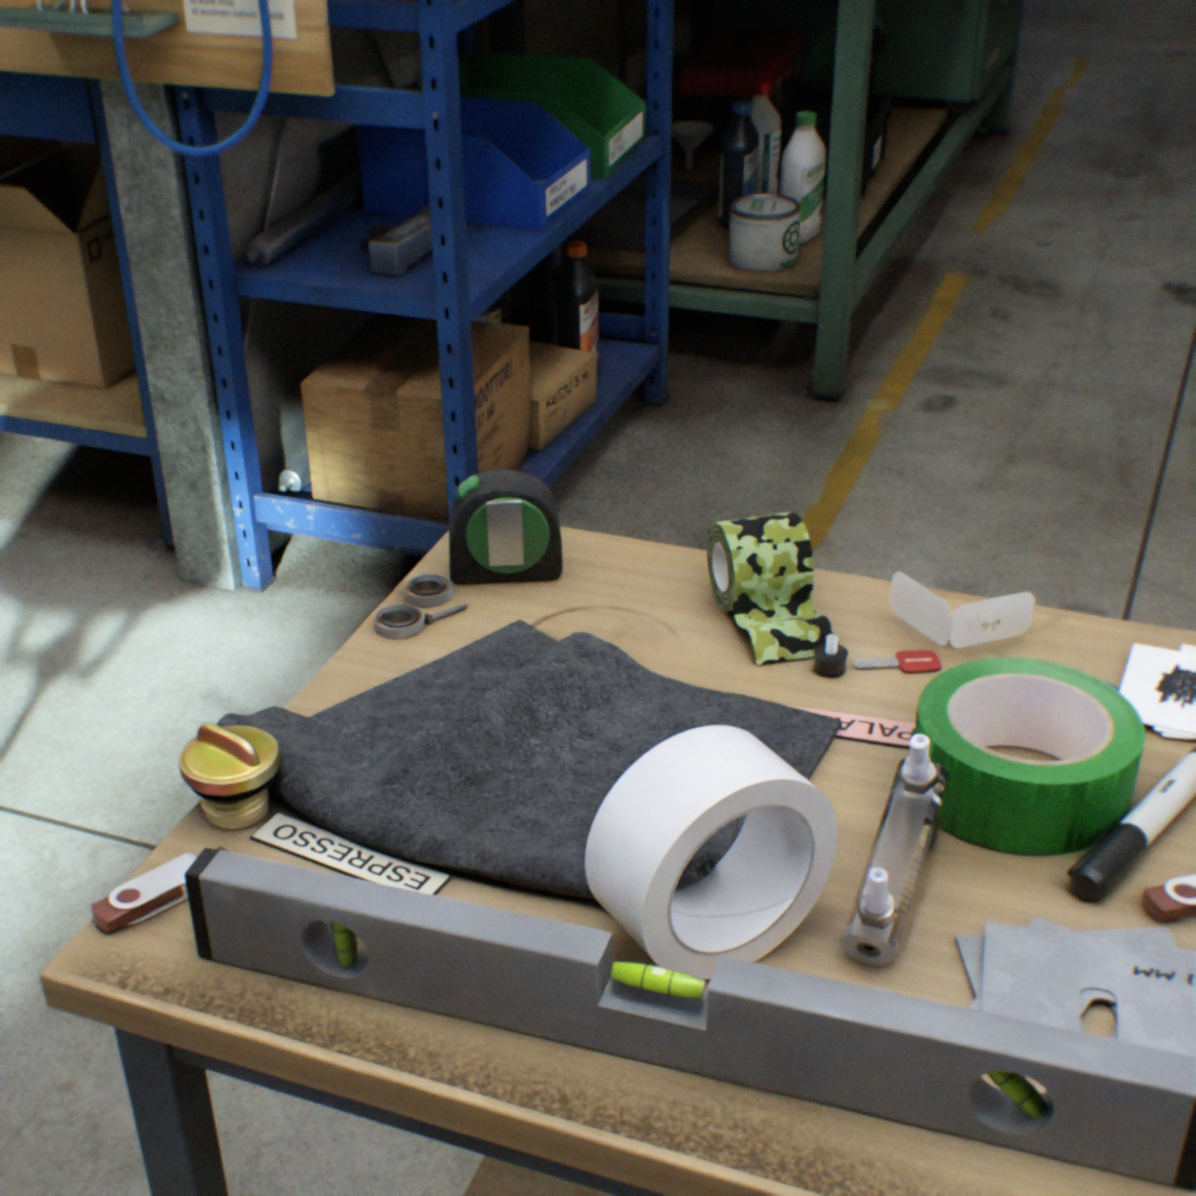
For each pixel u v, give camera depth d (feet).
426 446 8.314
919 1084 2.337
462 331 7.701
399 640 3.492
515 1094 2.460
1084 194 13.650
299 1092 2.731
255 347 8.730
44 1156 5.833
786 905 2.642
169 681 8.266
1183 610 8.439
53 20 7.232
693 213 11.408
